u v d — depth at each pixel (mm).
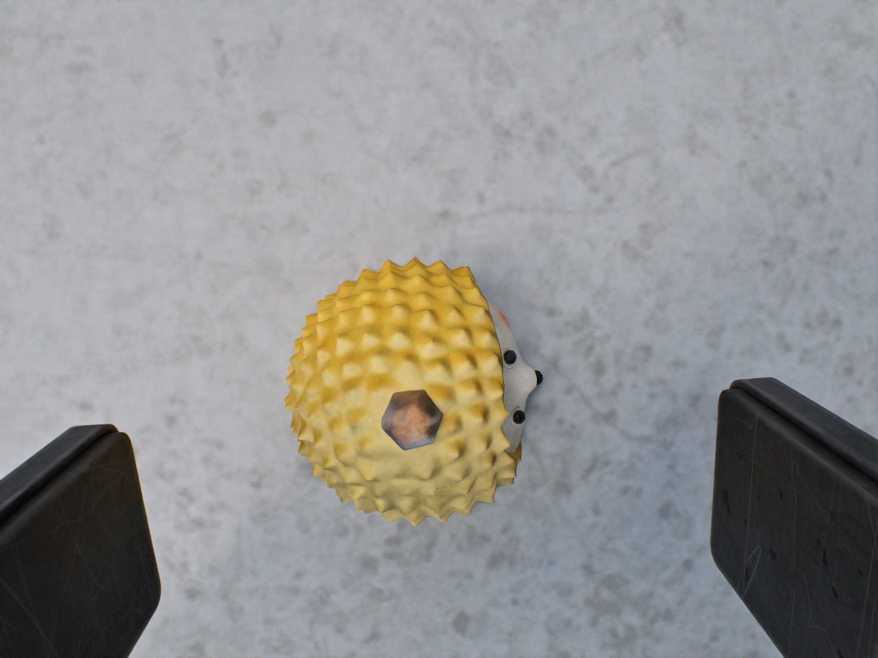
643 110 162
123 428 162
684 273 166
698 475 171
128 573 88
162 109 156
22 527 66
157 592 97
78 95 155
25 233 157
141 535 93
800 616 75
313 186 159
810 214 166
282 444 164
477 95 160
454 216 162
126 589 87
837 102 164
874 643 62
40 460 78
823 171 166
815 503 70
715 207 165
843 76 164
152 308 160
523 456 168
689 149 163
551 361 166
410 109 159
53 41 153
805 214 166
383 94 158
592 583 171
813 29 162
